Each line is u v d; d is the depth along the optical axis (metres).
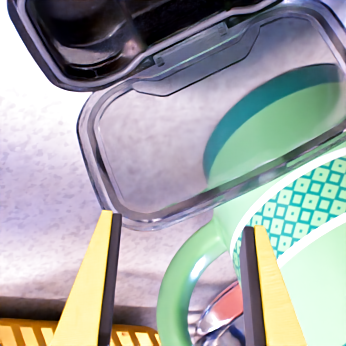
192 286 0.344
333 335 0.269
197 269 0.343
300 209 0.291
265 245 0.160
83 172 0.330
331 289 0.274
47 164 0.319
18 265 0.363
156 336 0.436
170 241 0.390
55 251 0.364
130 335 0.412
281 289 0.150
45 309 0.398
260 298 0.148
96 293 0.144
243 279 0.159
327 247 0.280
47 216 0.343
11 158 0.309
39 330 0.379
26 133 0.302
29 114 0.295
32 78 0.283
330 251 0.279
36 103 0.292
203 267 0.346
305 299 0.280
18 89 0.284
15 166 0.313
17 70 0.278
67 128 0.307
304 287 0.281
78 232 0.359
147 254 0.392
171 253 0.398
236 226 0.315
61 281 0.384
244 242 0.162
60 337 0.134
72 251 0.369
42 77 0.284
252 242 0.161
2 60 0.272
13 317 0.394
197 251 0.340
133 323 0.438
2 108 0.288
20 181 0.321
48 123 0.302
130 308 0.425
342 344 0.266
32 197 0.331
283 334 0.140
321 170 0.294
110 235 0.158
